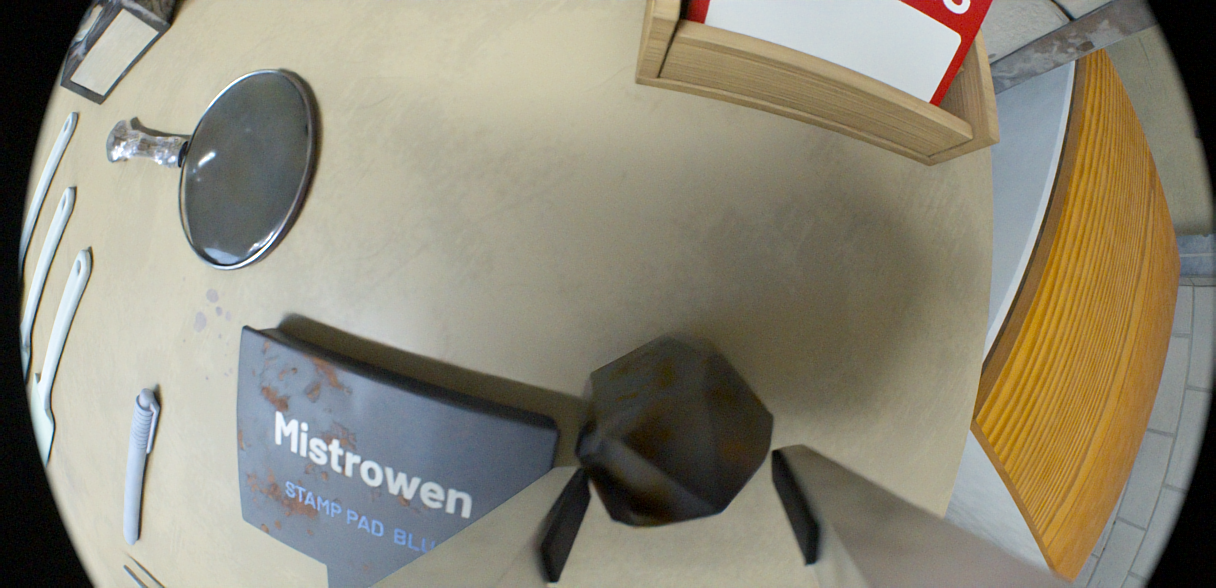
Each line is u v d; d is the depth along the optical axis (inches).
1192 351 15.79
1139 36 18.47
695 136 5.21
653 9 3.59
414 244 4.95
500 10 4.99
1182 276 16.26
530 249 5.07
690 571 5.27
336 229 4.86
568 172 5.10
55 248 3.90
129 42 3.65
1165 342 12.99
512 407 4.96
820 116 5.09
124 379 4.39
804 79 4.27
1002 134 16.96
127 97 4.26
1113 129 11.96
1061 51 7.33
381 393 4.30
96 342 4.27
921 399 5.54
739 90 4.90
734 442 2.83
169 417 4.54
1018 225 12.79
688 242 5.22
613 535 5.18
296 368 4.21
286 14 4.68
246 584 4.65
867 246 5.42
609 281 5.15
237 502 4.68
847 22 4.12
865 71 4.59
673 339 4.33
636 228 5.17
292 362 4.20
